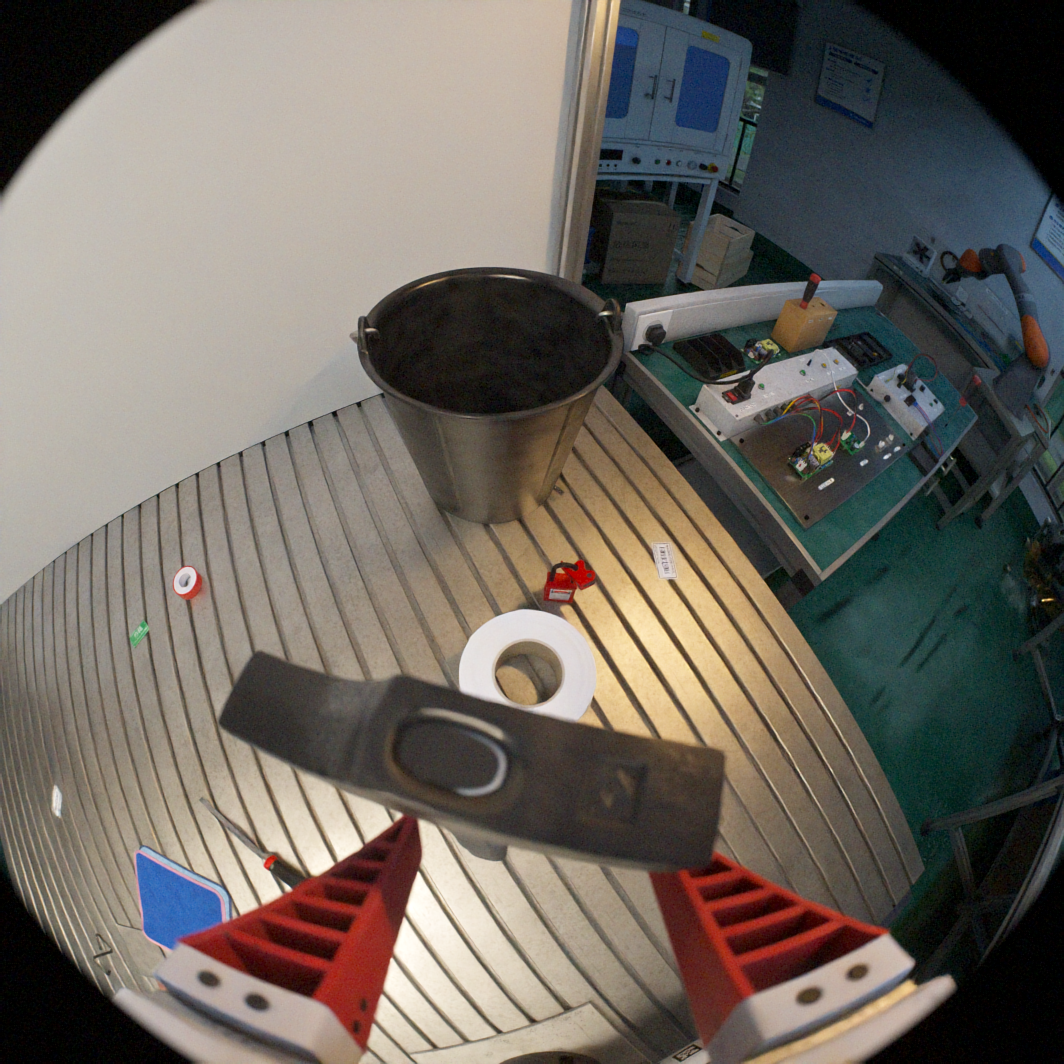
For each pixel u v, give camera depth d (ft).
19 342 0.951
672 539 2.356
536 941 1.340
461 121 1.552
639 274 7.817
